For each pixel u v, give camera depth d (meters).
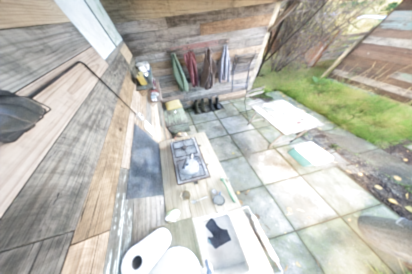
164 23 1.500
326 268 1.120
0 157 0.255
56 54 0.489
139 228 0.574
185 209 0.897
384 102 2.561
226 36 1.797
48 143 0.348
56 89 0.433
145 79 1.335
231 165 1.913
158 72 2.043
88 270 0.329
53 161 0.343
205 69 2.040
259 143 2.155
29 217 0.263
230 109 2.918
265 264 0.677
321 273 1.103
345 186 1.568
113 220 0.459
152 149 1.110
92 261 0.346
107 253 0.393
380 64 2.436
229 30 1.736
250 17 1.657
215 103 3.002
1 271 0.211
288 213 1.428
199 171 1.019
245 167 1.869
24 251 0.241
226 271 0.714
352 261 1.134
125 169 0.640
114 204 0.492
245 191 1.634
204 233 0.873
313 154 1.606
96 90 0.648
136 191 0.651
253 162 1.915
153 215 0.734
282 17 1.599
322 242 1.238
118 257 0.424
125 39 1.549
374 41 2.404
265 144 2.129
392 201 1.416
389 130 1.964
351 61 2.801
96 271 0.346
